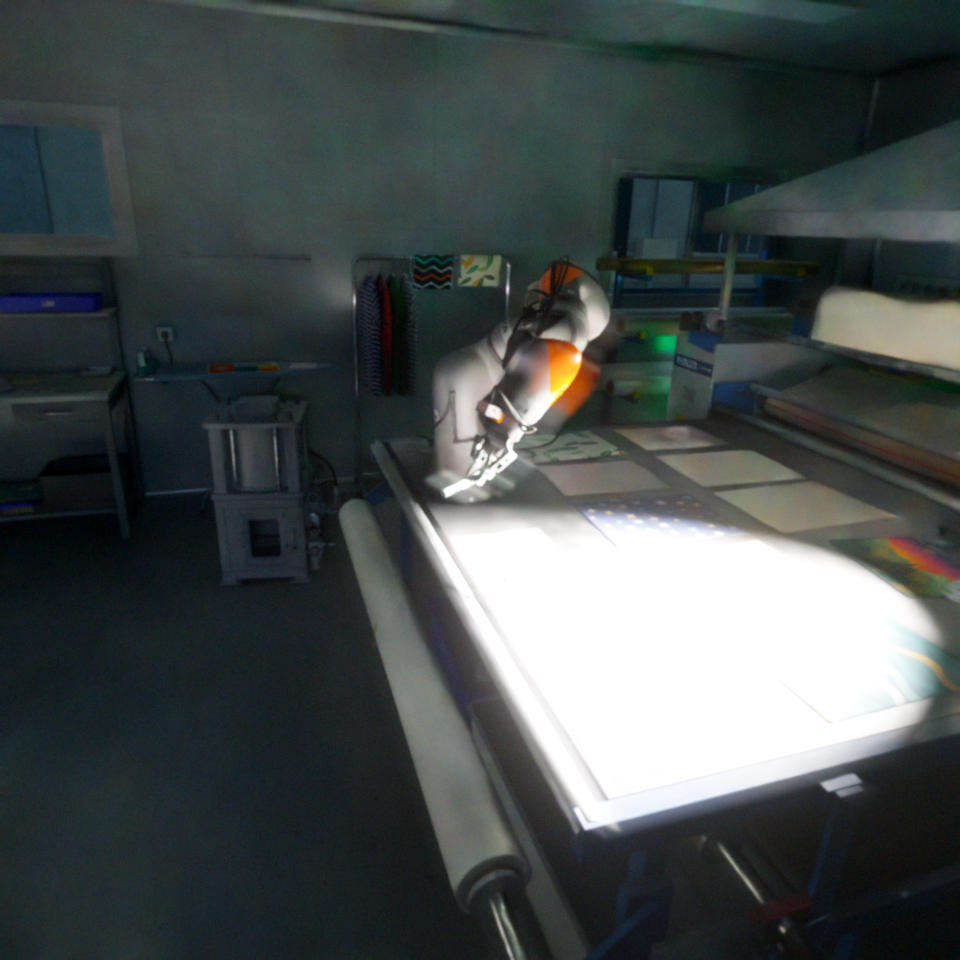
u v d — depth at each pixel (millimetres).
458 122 4266
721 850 1250
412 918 1818
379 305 4012
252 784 2231
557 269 1763
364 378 4473
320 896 1869
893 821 1528
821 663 1349
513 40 4200
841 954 1387
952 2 3421
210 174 3955
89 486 3867
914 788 1621
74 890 1866
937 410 2563
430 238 4453
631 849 1009
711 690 1262
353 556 2219
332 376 4563
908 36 4028
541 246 4696
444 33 4073
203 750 2366
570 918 1517
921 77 4714
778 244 5258
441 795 1270
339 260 4329
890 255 5052
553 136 4470
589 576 1659
